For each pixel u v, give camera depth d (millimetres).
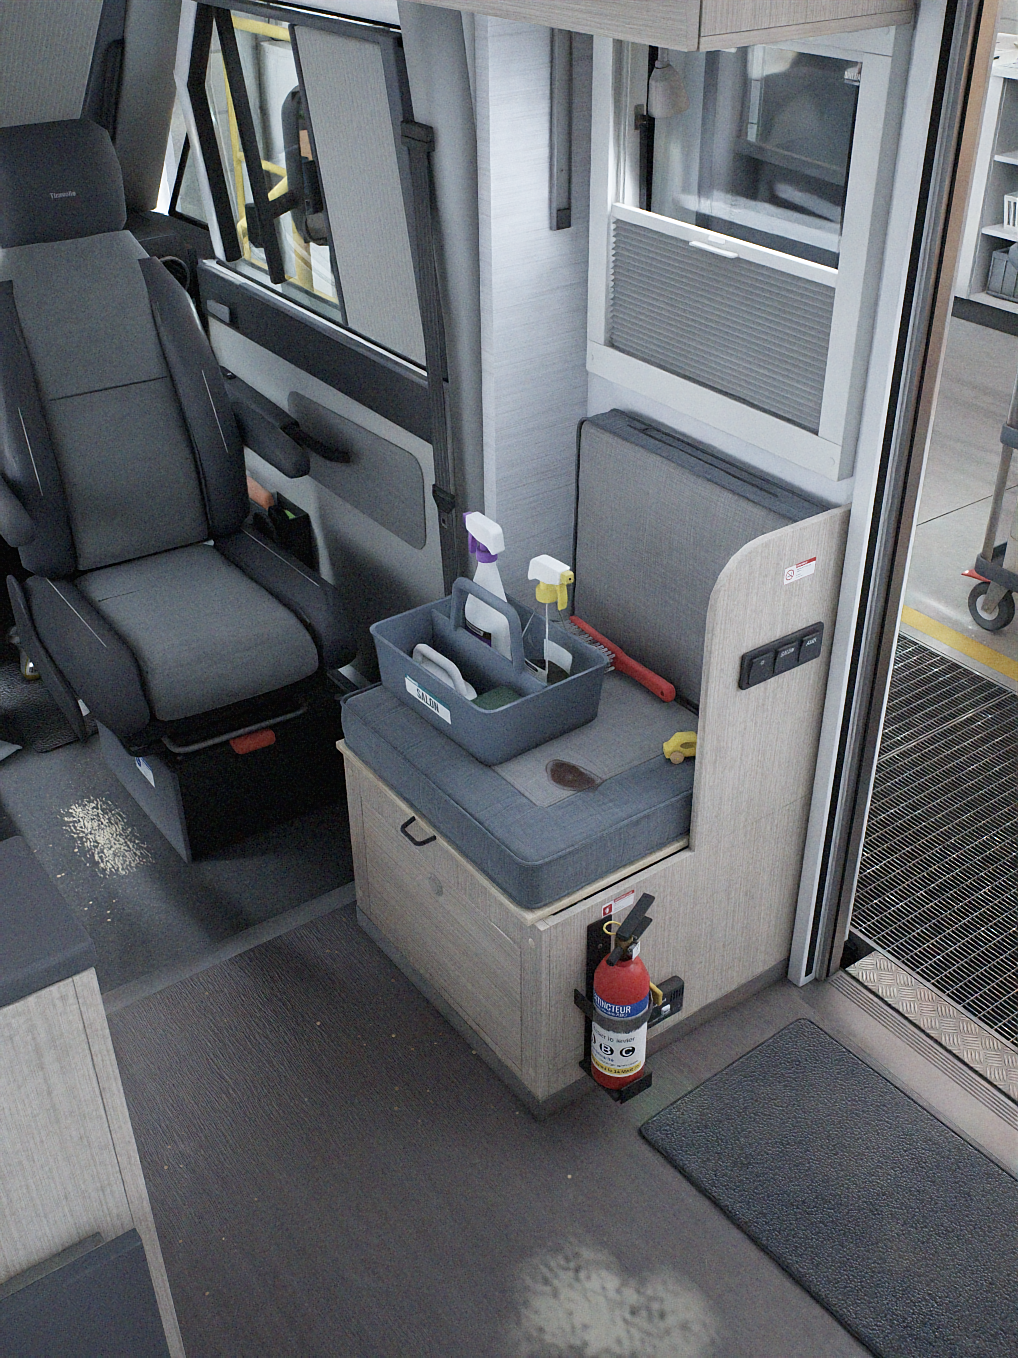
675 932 2165
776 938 2360
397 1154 2124
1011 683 3218
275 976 2447
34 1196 947
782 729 2092
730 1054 2285
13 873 937
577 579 2462
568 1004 2079
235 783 2684
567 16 1574
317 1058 2287
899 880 2654
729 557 2089
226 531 2826
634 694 2264
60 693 2537
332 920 2567
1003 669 3269
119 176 2575
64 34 2720
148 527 2723
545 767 2091
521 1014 2110
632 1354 1849
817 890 2296
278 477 3123
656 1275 1947
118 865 2699
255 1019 2361
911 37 1667
